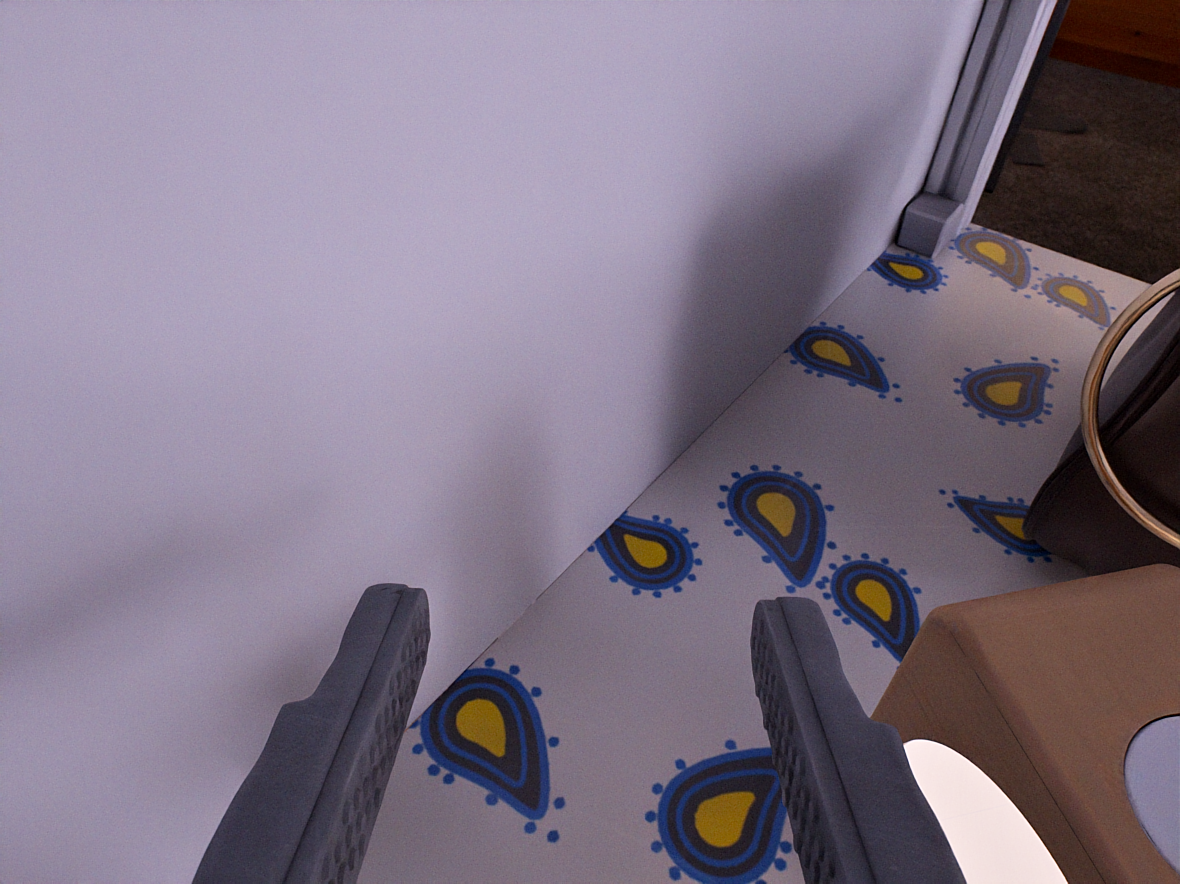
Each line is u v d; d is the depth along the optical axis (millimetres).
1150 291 257
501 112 195
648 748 301
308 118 155
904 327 477
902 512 380
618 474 352
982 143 498
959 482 394
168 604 183
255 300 164
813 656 137
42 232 127
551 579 347
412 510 241
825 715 123
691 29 242
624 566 357
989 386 442
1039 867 243
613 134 235
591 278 261
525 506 297
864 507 382
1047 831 164
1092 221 1979
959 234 549
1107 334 267
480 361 234
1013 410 429
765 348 432
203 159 142
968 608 189
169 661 191
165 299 148
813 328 476
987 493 389
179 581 182
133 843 211
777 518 377
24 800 176
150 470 163
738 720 308
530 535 312
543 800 287
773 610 149
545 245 233
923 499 386
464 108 185
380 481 223
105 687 179
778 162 335
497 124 195
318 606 227
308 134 156
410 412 220
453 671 313
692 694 316
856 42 342
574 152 224
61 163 125
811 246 415
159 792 209
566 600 344
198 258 150
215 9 132
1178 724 169
